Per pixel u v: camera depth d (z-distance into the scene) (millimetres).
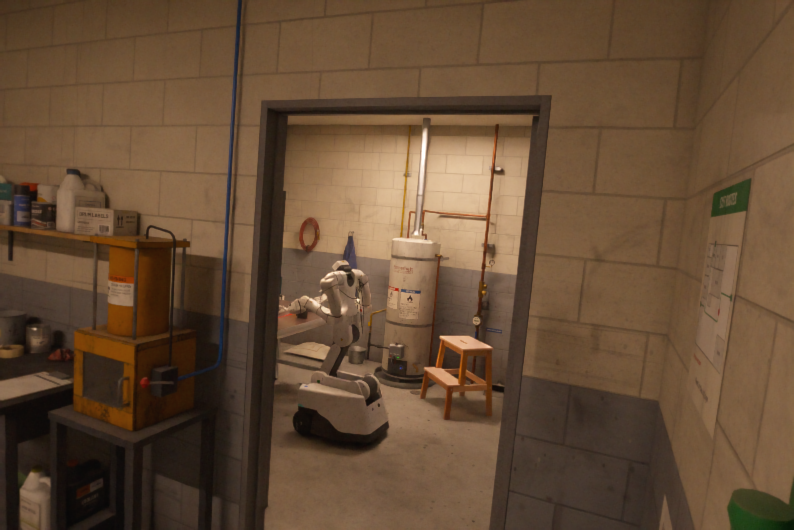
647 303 1496
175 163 2203
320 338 6196
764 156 700
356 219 5915
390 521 2808
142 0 2236
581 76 1535
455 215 5441
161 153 2234
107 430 1778
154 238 1975
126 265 1820
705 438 849
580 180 1553
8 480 1868
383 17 1782
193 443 2249
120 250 1818
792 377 508
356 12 1822
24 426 1965
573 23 1536
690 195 1354
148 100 2249
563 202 1576
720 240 917
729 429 712
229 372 2143
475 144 5315
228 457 2172
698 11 1403
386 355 5210
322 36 1882
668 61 1440
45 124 2545
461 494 3153
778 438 524
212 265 2149
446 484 3261
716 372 827
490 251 5312
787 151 605
